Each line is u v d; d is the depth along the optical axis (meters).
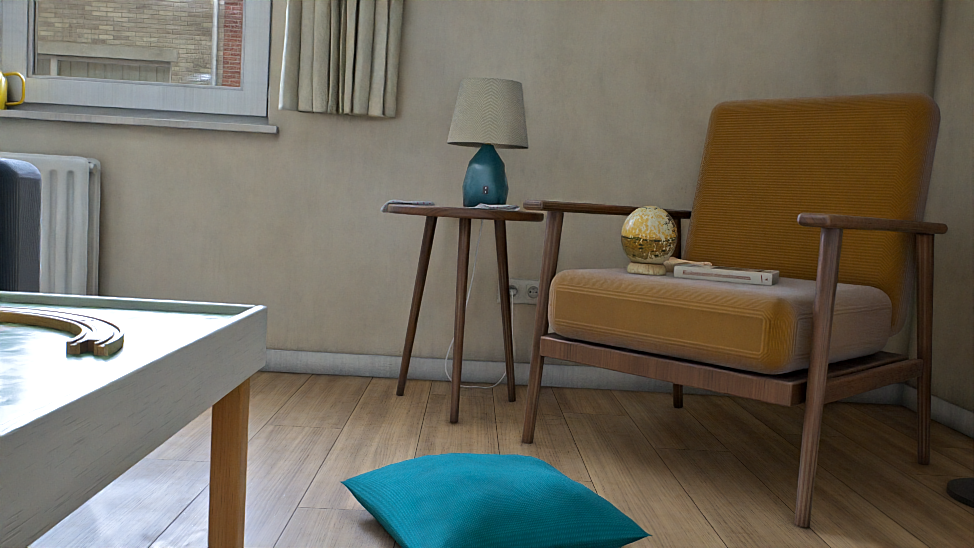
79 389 0.642
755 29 2.747
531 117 2.756
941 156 2.707
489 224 2.781
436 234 2.781
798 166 2.249
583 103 2.756
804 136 2.254
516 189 2.774
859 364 1.910
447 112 2.750
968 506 1.827
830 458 2.142
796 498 1.814
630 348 1.900
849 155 2.165
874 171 2.116
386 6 2.580
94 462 0.649
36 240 1.718
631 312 1.862
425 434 2.146
